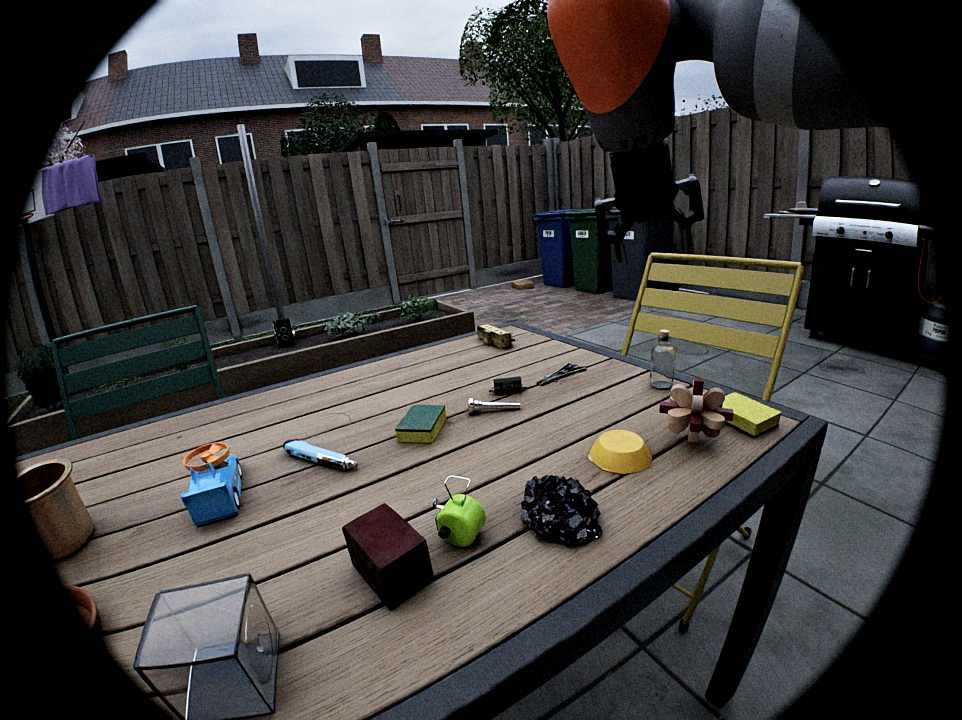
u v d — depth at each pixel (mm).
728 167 3642
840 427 1705
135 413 1631
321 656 312
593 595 347
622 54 387
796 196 3174
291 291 4528
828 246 2437
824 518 1239
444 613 346
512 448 581
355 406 762
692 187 511
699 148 3839
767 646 888
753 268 3698
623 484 483
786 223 3325
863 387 2001
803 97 281
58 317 3455
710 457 510
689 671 876
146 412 1653
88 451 671
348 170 4490
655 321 1183
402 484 528
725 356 2607
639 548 392
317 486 538
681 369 2493
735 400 590
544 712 839
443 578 382
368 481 539
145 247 3699
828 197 2371
